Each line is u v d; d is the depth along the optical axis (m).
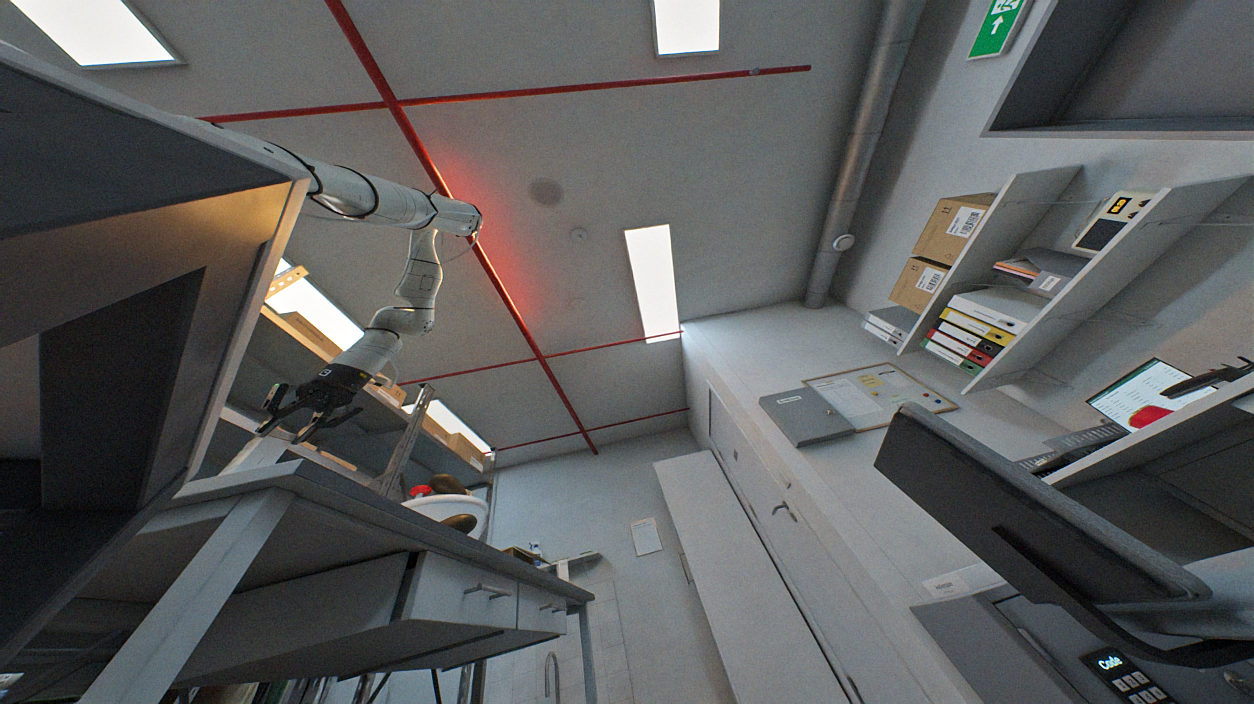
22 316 0.073
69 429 0.156
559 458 3.770
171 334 0.136
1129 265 1.172
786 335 2.431
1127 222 1.116
